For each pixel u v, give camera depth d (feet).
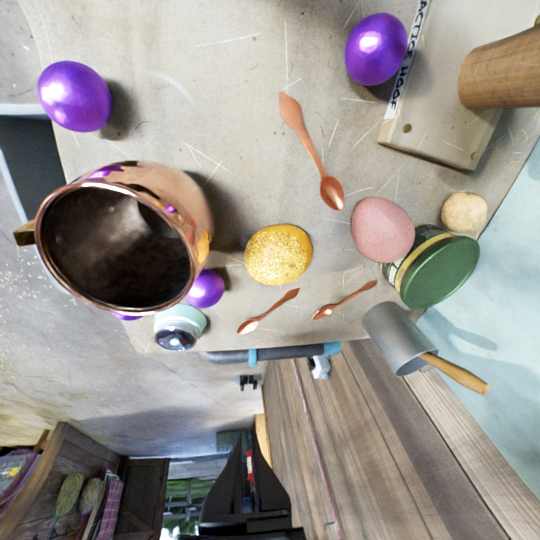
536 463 0.553
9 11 1.475
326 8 0.353
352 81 0.447
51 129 0.637
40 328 3.976
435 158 0.552
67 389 5.604
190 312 0.743
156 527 8.715
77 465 7.161
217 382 6.789
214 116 0.440
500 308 0.767
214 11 0.326
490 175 0.683
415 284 0.670
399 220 0.517
